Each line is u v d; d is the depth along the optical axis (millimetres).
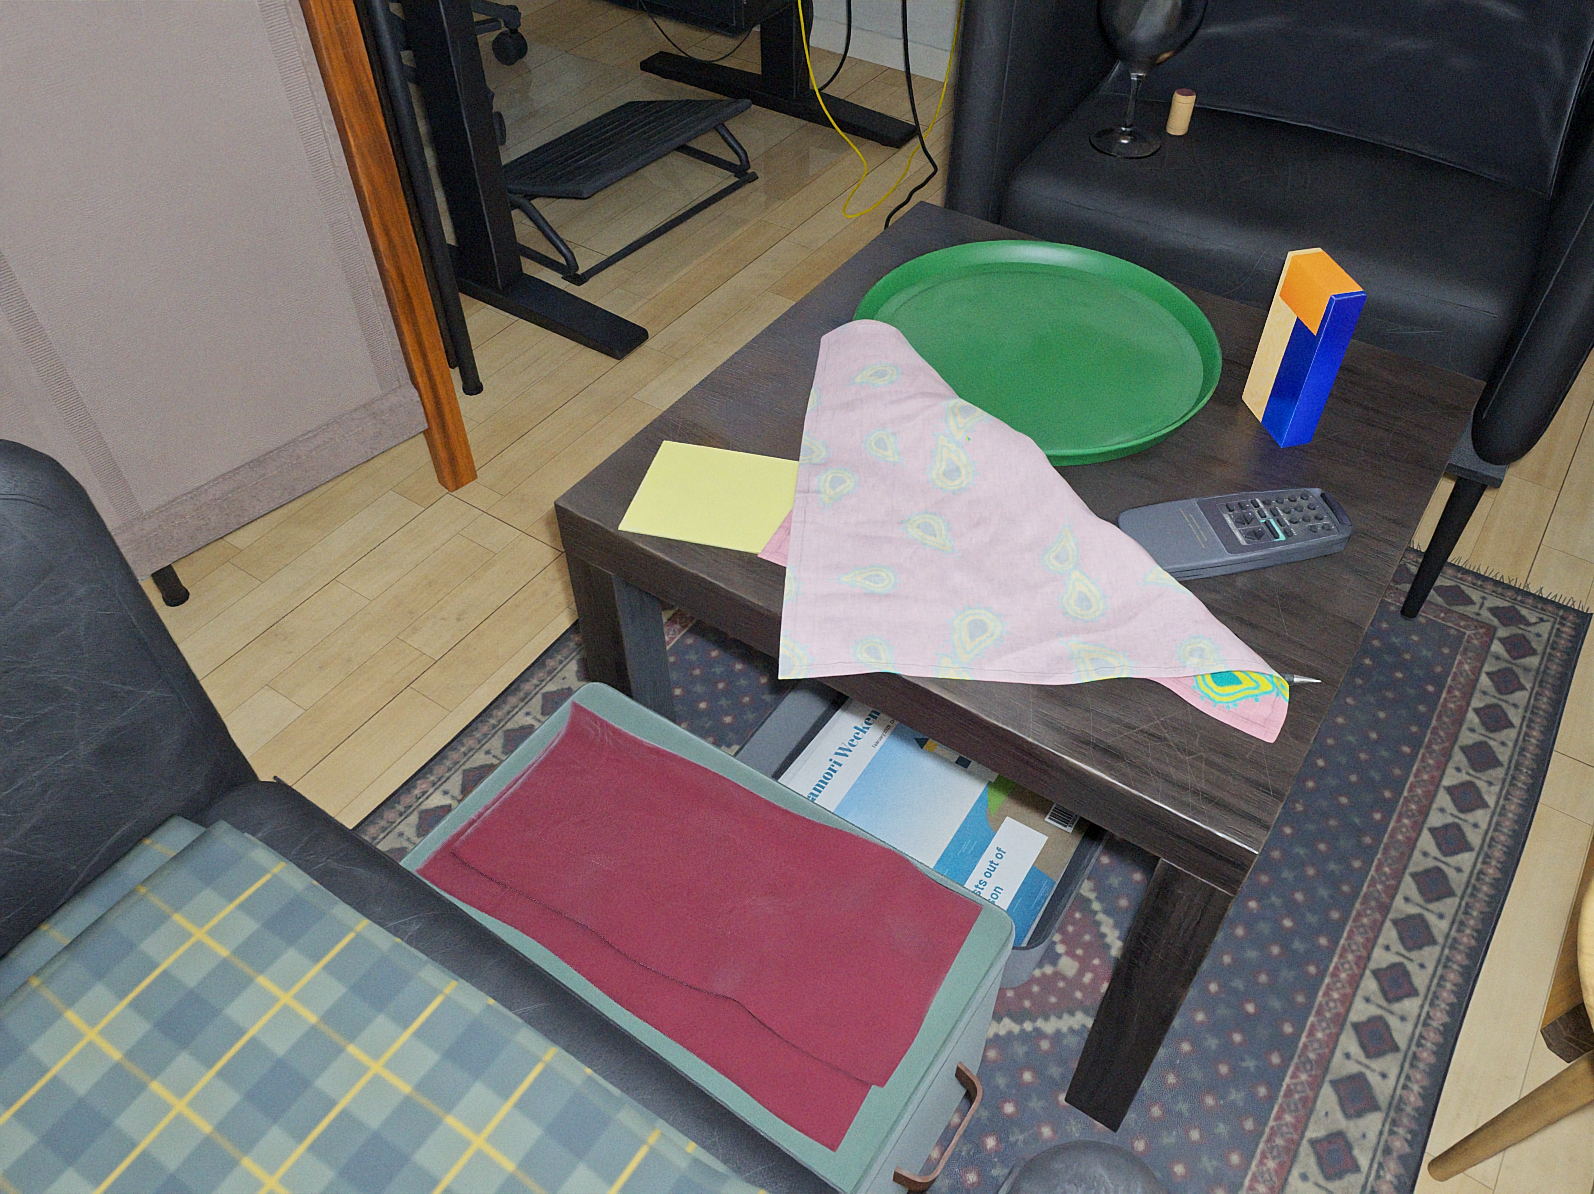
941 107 2386
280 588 1487
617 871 862
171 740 741
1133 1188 364
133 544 1310
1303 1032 1095
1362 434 967
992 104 1282
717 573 862
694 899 850
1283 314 920
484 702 1364
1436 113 1291
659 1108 628
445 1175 587
